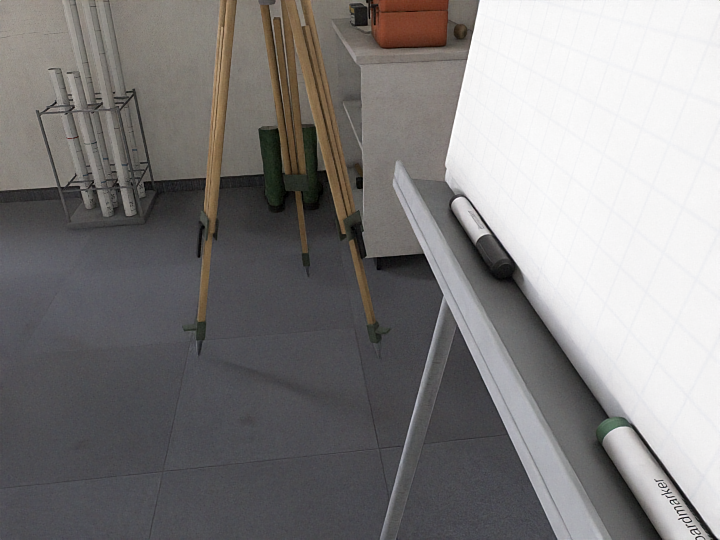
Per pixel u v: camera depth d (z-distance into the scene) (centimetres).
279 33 149.2
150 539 118.7
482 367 35.8
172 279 209.4
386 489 128.3
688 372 25.8
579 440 30.6
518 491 127.1
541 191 40.3
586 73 35.5
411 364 165.3
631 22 31.3
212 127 144.9
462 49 178.7
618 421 29.6
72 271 216.0
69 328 184.2
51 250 231.1
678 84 27.4
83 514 124.2
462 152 56.8
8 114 255.9
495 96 49.4
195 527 121.0
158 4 241.8
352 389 156.8
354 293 198.6
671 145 27.7
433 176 195.4
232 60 256.1
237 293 200.2
